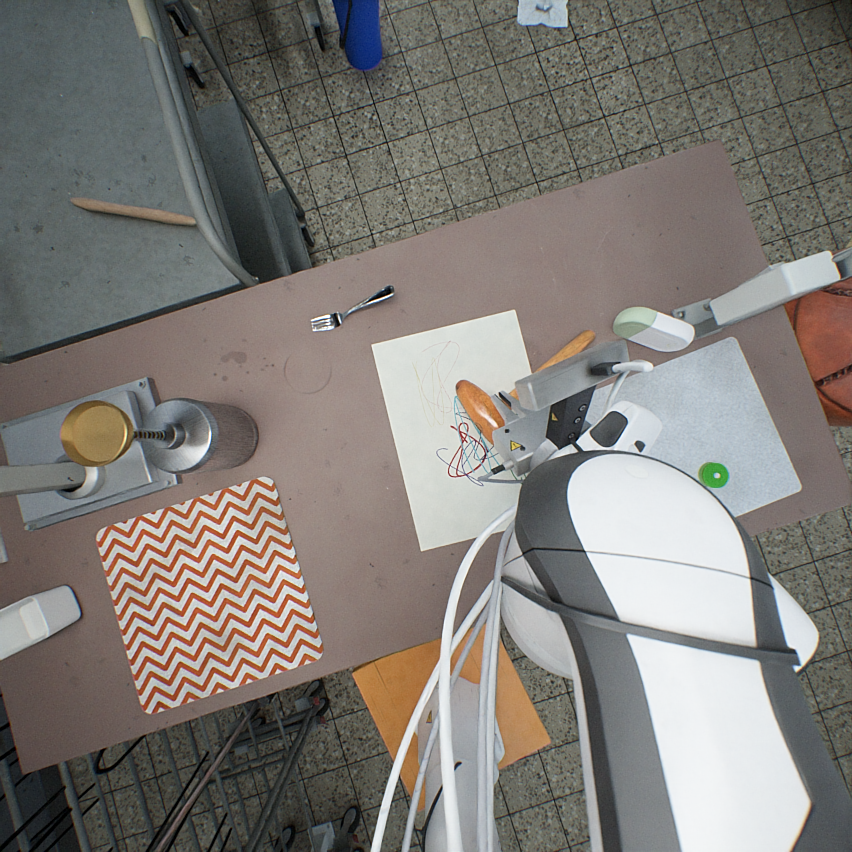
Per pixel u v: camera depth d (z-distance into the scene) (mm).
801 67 1505
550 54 1516
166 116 465
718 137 1493
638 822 68
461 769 433
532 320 519
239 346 520
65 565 507
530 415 328
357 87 1515
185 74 1523
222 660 495
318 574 504
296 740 1131
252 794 1381
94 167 566
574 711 1387
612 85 1507
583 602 99
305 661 494
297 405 515
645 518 104
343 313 510
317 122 1509
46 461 484
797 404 510
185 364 519
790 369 512
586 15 1523
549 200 527
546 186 1488
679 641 83
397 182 1494
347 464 511
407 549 504
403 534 505
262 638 496
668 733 75
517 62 1515
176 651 496
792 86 1501
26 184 565
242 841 1373
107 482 482
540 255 523
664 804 68
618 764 74
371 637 499
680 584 92
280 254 886
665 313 518
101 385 519
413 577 502
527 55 1516
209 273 556
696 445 505
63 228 562
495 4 1528
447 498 506
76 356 521
